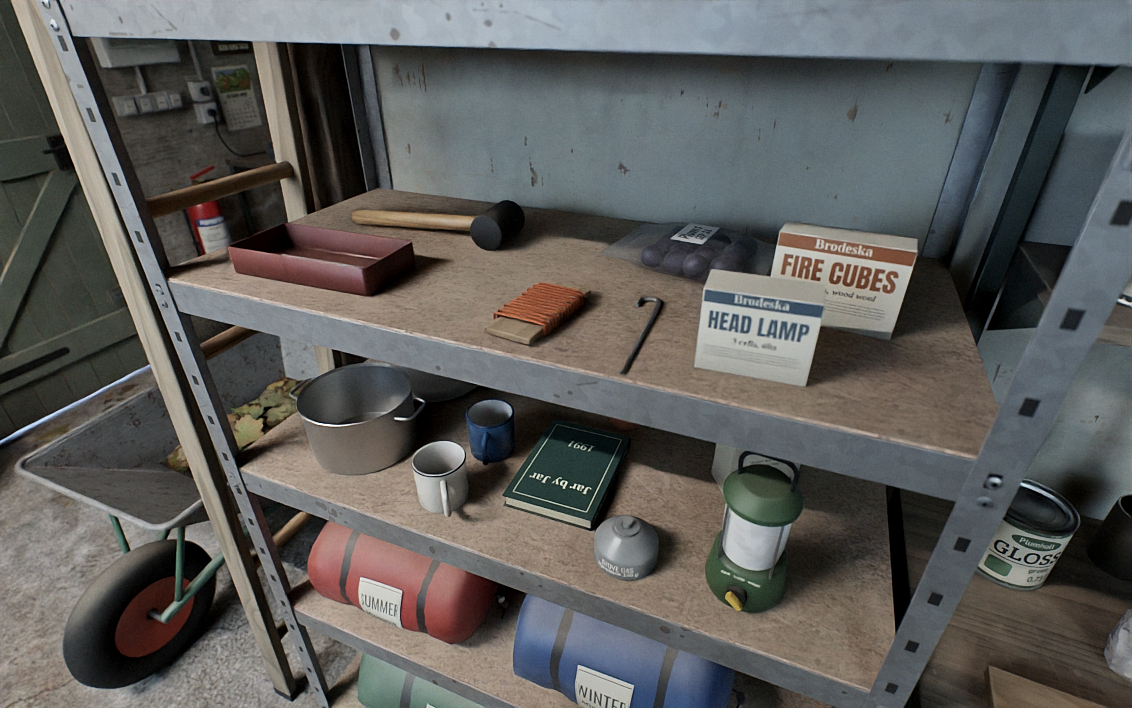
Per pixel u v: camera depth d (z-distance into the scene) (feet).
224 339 3.437
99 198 2.652
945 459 1.626
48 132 7.597
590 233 3.153
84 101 2.264
